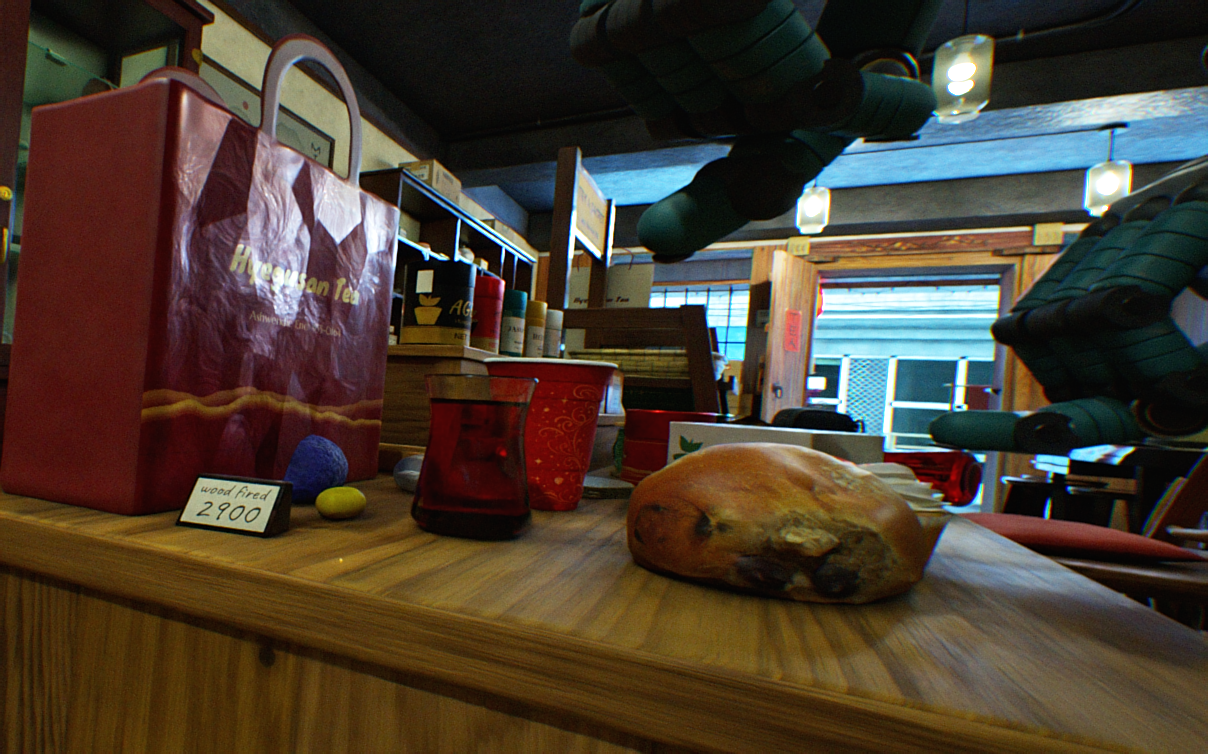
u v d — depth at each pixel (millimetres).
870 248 5024
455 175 4386
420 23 3022
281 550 278
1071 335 406
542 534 344
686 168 4622
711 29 234
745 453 271
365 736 235
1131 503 3000
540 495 422
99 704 297
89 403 347
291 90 2979
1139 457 2638
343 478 414
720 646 191
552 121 3918
